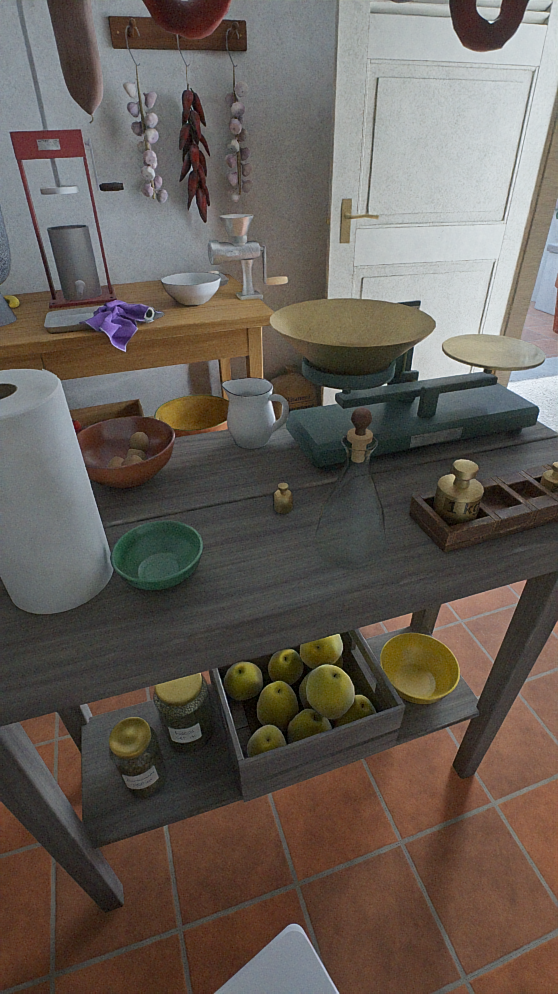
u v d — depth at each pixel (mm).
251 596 525
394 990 871
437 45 1652
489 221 2056
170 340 1672
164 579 491
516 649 876
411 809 1125
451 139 1843
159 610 511
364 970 895
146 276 2149
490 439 792
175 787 921
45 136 1563
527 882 1001
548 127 1884
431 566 558
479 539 582
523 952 908
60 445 431
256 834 1089
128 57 1709
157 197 1936
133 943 932
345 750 914
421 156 1856
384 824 1101
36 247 1957
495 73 1748
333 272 2037
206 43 1737
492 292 2249
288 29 1801
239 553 581
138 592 532
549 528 608
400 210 1956
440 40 1646
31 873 1028
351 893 996
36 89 1515
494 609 1609
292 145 2032
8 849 1065
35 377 444
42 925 954
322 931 945
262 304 1786
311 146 2055
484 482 636
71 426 451
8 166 1781
